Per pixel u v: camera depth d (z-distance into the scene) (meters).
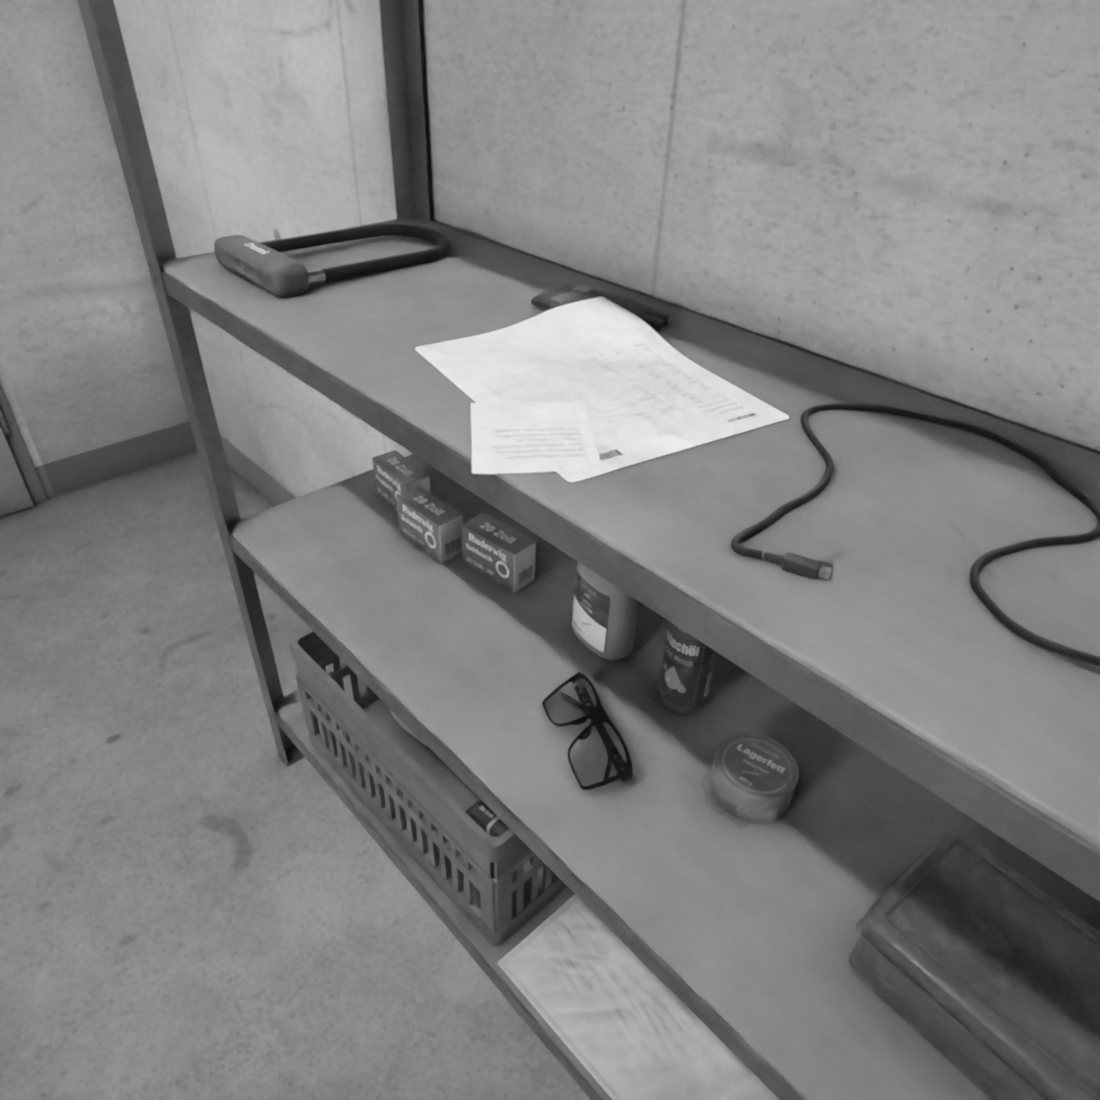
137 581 1.876
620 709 0.896
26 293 1.901
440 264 0.963
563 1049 0.958
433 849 1.079
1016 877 0.652
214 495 1.115
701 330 0.807
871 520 0.531
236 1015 1.110
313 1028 1.099
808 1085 0.596
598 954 1.051
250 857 1.306
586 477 0.565
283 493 2.065
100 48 0.791
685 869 0.738
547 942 1.062
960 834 0.684
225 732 1.516
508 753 0.841
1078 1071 0.536
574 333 0.771
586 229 0.937
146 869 1.284
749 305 0.813
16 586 1.849
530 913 1.078
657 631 1.004
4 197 1.789
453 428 0.621
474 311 0.834
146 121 1.780
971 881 0.648
